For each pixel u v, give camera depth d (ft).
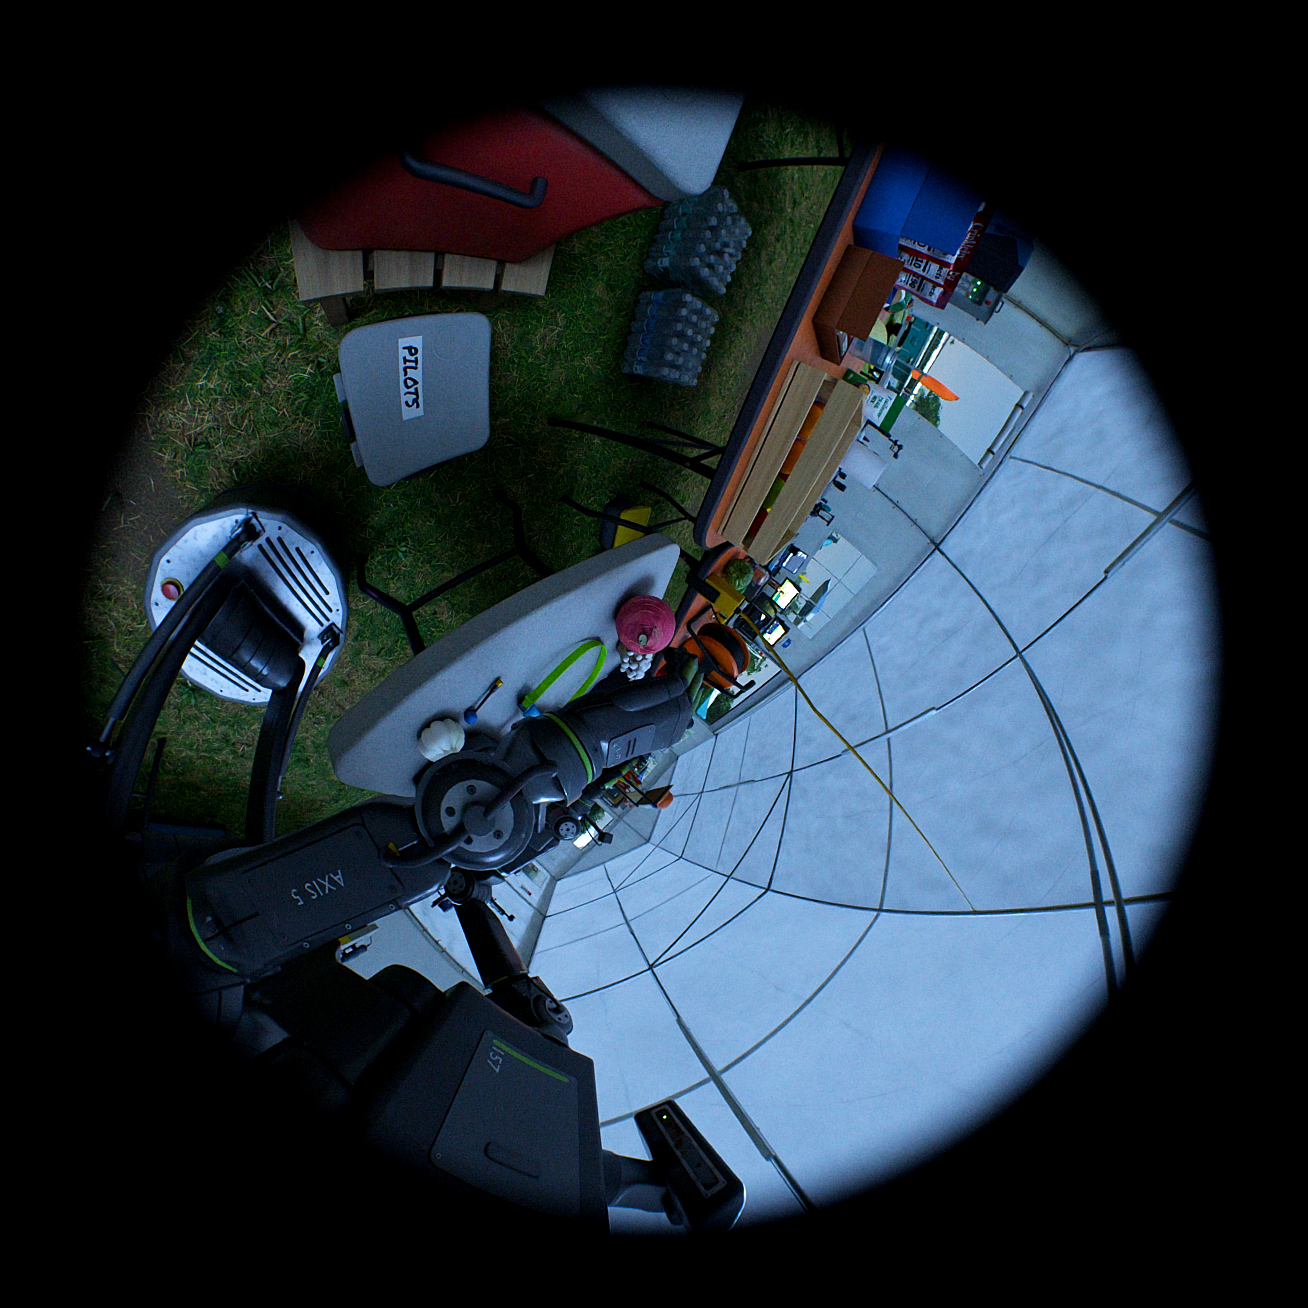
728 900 7.214
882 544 6.243
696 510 6.170
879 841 3.904
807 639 10.897
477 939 0.665
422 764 0.763
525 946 5.996
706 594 2.315
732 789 14.021
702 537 1.548
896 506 5.035
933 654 4.567
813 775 8.291
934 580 4.831
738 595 2.226
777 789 10.053
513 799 0.344
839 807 6.121
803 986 1.659
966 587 3.417
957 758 2.780
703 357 1.630
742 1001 1.953
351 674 1.770
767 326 1.677
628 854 20.980
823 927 3.207
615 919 8.680
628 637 1.257
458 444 0.959
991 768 1.706
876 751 5.788
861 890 3.379
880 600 7.385
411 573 1.967
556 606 0.914
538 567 1.649
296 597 0.568
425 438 0.752
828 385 0.584
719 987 2.702
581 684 1.698
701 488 5.467
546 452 2.260
